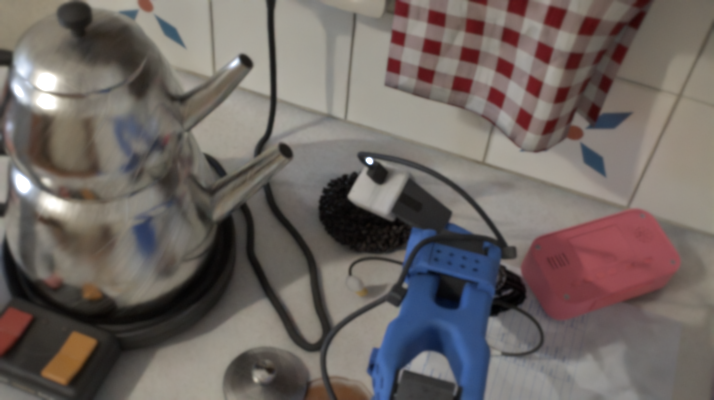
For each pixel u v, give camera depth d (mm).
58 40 606
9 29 1039
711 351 788
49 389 681
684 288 833
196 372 737
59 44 603
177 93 656
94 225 657
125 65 606
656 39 744
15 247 703
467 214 874
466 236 568
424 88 780
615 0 665
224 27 909
